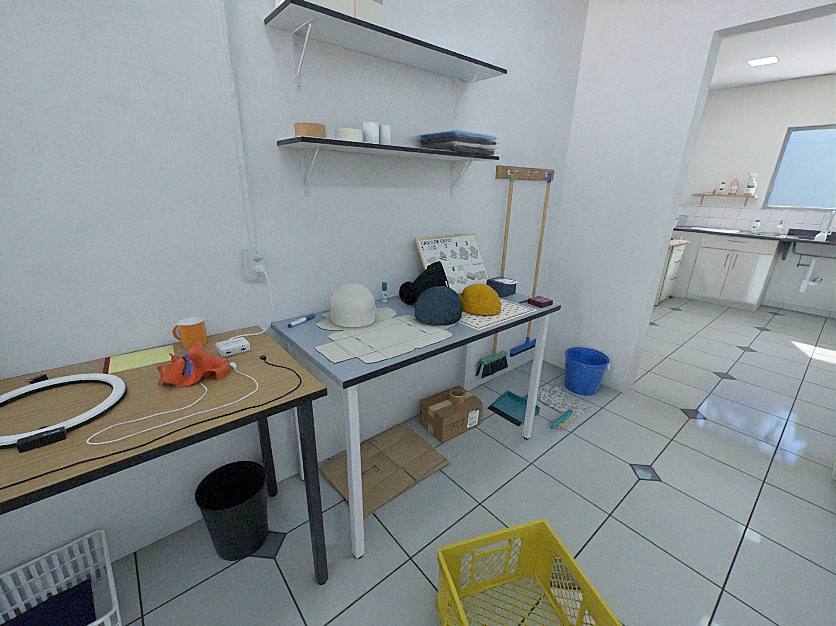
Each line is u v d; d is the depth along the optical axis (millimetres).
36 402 922
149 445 784
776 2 1647
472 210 2060
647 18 2014
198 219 1222
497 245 2292
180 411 901
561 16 2092
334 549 1413
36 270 1009
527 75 2046
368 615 1200
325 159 1442
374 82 1485
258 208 1333
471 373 2494
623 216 2312
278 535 1463
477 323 1521
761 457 1958
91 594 1183
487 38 1794
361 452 1888
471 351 2424
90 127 1000
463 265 1971
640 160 2178
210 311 1325
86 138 1001
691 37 1891
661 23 1973
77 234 1043
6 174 927
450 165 1865
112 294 1131
